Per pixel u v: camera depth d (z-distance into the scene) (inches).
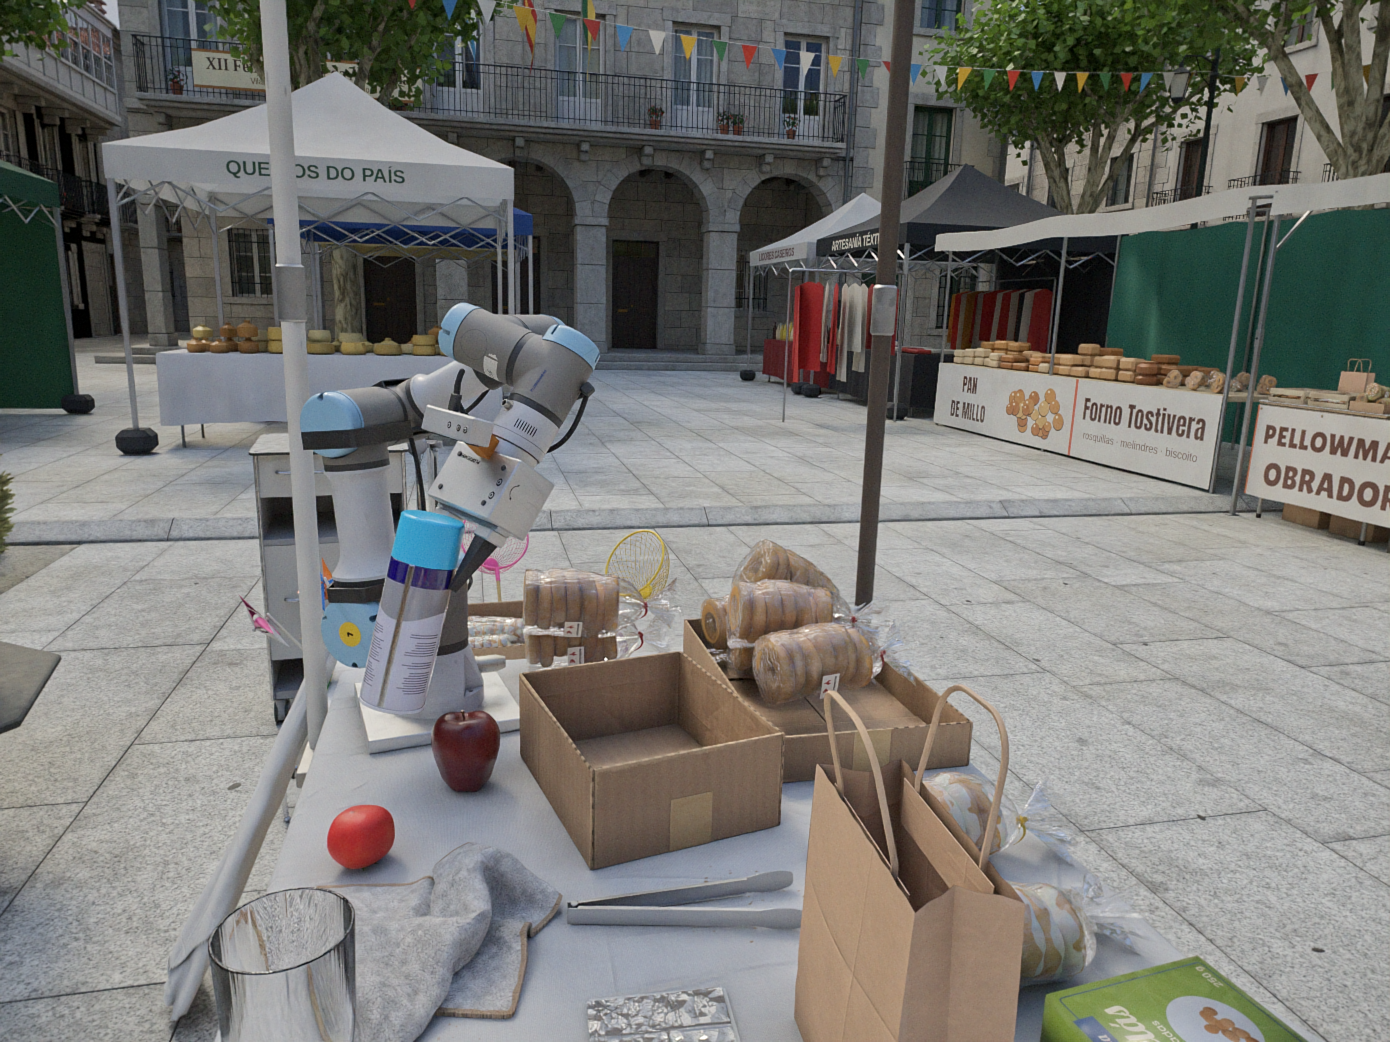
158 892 82.71
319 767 44.24
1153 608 173.55
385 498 43.45
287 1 475.74
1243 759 113.84
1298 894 86.89
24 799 97.40
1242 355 370.65
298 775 54.40
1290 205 239.50
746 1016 29.26
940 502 249.16
